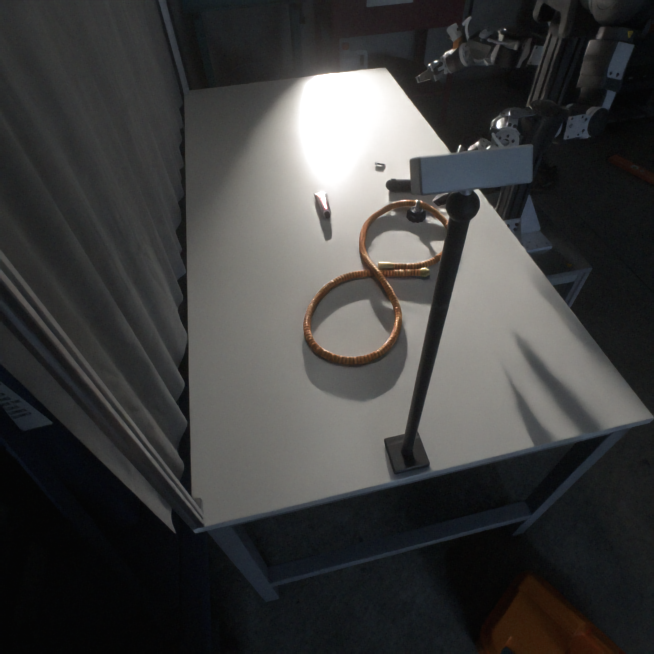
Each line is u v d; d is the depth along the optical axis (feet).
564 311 3.068
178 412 2.443
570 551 4.302
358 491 2.328
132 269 2.221
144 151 2.908
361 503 4.635
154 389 2.158
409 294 3.202
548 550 4.311
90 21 2.290
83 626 3.449
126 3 3.301
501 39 3.906
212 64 9.688
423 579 4.174
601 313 6.226
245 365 2.835
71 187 1.635
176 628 3.423
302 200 3.968
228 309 3.147
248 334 2.997
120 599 3.555
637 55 8.619
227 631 3.947
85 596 3.576
